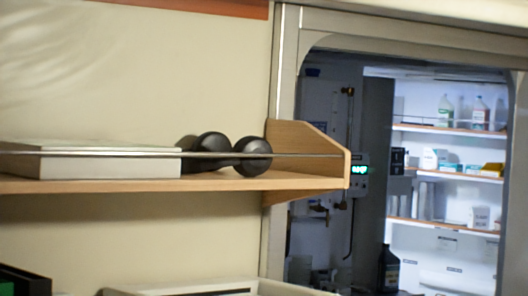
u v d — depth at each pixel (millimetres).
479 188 7425
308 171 2249
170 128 2171
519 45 2882
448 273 7598
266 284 2252
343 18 2432
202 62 2211
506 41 2842
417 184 7794
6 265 1773
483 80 6433
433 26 2639
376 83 5776
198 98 2212
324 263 5723
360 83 5797
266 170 2086
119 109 2086
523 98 3088
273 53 2328
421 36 2613
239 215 2309
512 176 3113
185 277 2225
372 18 2494
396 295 5473
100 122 2060
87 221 2058
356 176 5661
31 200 1973
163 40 2142
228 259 2298
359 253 5851
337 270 5366
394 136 7836
